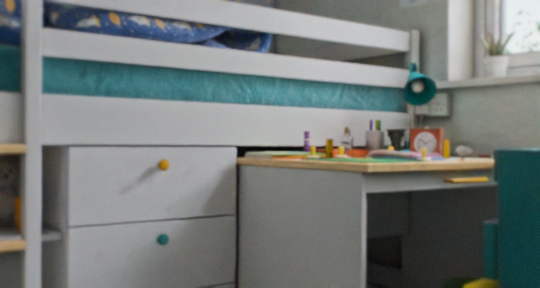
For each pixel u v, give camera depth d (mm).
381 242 2775
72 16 1768
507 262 1649
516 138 2261
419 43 2609
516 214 1632
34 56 1630
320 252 1746
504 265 1656
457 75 2528
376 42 2438
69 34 1709
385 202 2434
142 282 1850
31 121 1628
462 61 2547
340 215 1682
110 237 1788
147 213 1857
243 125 2062
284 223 1872
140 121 1840
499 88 2315
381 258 2775
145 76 1869
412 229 2509
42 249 1889
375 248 2804
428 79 2310
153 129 1865
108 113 1780
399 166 1671
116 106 1794
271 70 2129
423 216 2466
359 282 1626
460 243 2330
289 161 1848
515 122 2264
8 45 1648
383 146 2294
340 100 2358
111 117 1785
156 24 1879
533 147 2209
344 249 1670
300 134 2211
